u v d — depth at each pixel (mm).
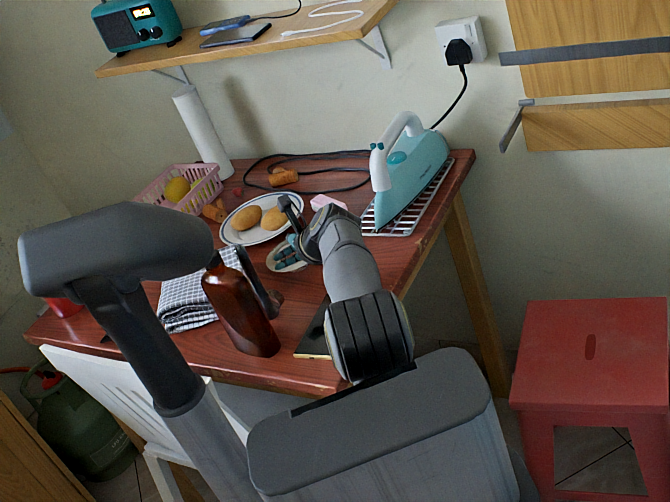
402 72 1563
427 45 1494
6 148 2322
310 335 1234
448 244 1832
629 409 1289
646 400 1276
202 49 1545
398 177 1431
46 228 570
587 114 1400
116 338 606
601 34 1272
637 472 1656
